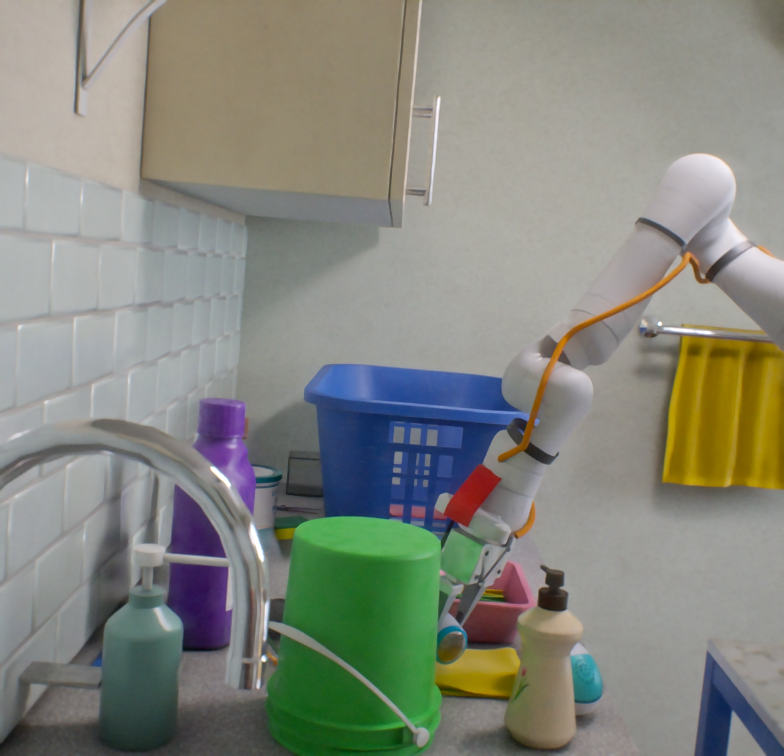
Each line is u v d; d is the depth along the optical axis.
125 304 1.217
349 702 0.950
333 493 1.584
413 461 1.539
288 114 1.256
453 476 1.543
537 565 1.689
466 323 2.149
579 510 2.186
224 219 1.848
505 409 1.975
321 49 1.248
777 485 2.105
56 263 0.961
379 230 2.131
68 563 1.080
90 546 1.158
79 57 0.994
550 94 2.103
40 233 0.916
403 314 2.148
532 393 1.136
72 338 1.028
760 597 2.202
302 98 1.254
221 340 1.915
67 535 1.073
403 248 2.135
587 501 2.184
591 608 2.207
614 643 2.214
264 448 2.177
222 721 1.022
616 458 2.175
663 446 2.172
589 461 2.176
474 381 2.057
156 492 1.473
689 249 1.261
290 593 0.992
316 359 2.158
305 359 2.158
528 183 2.120
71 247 1.001
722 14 2.085
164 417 1.484
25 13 0.856
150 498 1.440
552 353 1.178
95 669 0.985
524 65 2.097
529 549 1.786
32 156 0.900
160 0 0.999
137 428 0.602
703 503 2.183
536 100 2.104
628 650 2.215
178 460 0.598
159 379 1.430
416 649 0.972
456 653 1.187
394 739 0.965
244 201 1.572
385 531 1.034
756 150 2.111
